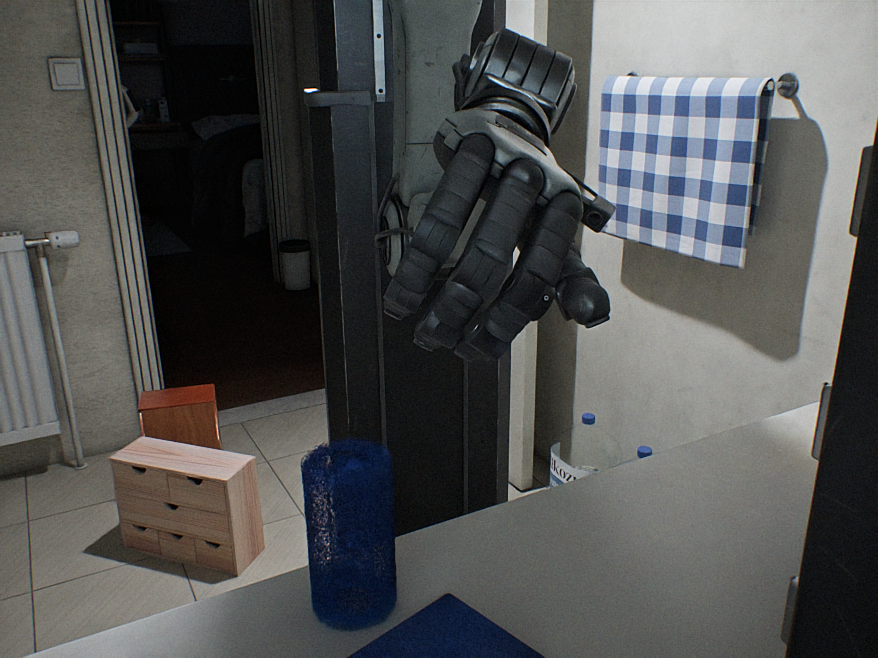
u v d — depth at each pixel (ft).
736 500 1.599
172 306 12.808
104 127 7.069
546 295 1.198
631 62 5.720
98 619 5.579
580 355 6.886
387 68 2.920
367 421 3.363
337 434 3.408
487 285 1.165
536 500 1.609
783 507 1.572
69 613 5.644
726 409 5.467
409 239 2.752
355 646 1.213
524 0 5.832
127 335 7.749
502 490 3.667
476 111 1.501
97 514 6.888
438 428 3.444
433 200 1.198
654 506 1.582
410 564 1.409
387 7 2.850
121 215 7.346
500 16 2.974
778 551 1.432
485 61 1.773
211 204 16.640
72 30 6.766
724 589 1.332
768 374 5.091
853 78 4.244
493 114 1.508
